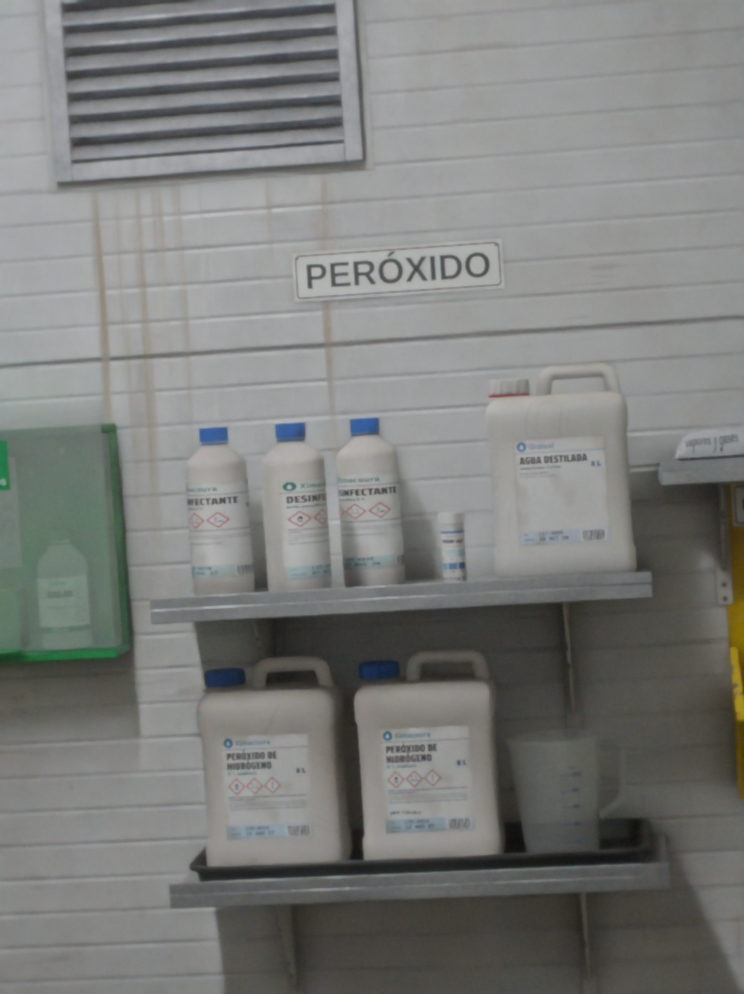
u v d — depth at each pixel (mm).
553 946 3261
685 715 3227
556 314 3220
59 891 3332
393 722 3062
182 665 3298
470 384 3237
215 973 3314
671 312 3203
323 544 3022
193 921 3314
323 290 3249
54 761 3324
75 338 3293
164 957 3320
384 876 2998
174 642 3298
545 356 3224
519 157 3216
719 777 3226
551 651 3243
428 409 3246
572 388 3222
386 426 3252
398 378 3248
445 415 3242
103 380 3291
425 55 3224
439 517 3040
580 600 2955
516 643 3247
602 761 3242
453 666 3258
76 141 3310
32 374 3301
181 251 3272
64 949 3336
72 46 3259
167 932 3318
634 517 3221
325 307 3253
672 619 3222
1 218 3296
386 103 3231
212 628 3291
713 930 3236
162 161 3252
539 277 3220
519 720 3253
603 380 3089
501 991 3272
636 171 3199
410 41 3224
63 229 3287
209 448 3148
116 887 3323
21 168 3289
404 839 3067
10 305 3300
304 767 3077
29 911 3338
